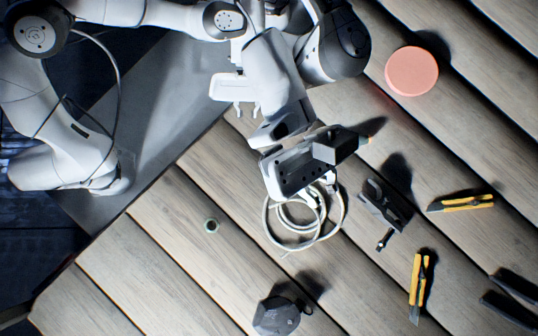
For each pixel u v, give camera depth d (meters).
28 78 0.828
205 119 1.337
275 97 0.663
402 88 1.166
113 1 0.821
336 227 1.135
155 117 1.337
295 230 1.132
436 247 1.136
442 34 1.211
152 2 0.951
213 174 1.160
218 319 1.111
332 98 1.186
